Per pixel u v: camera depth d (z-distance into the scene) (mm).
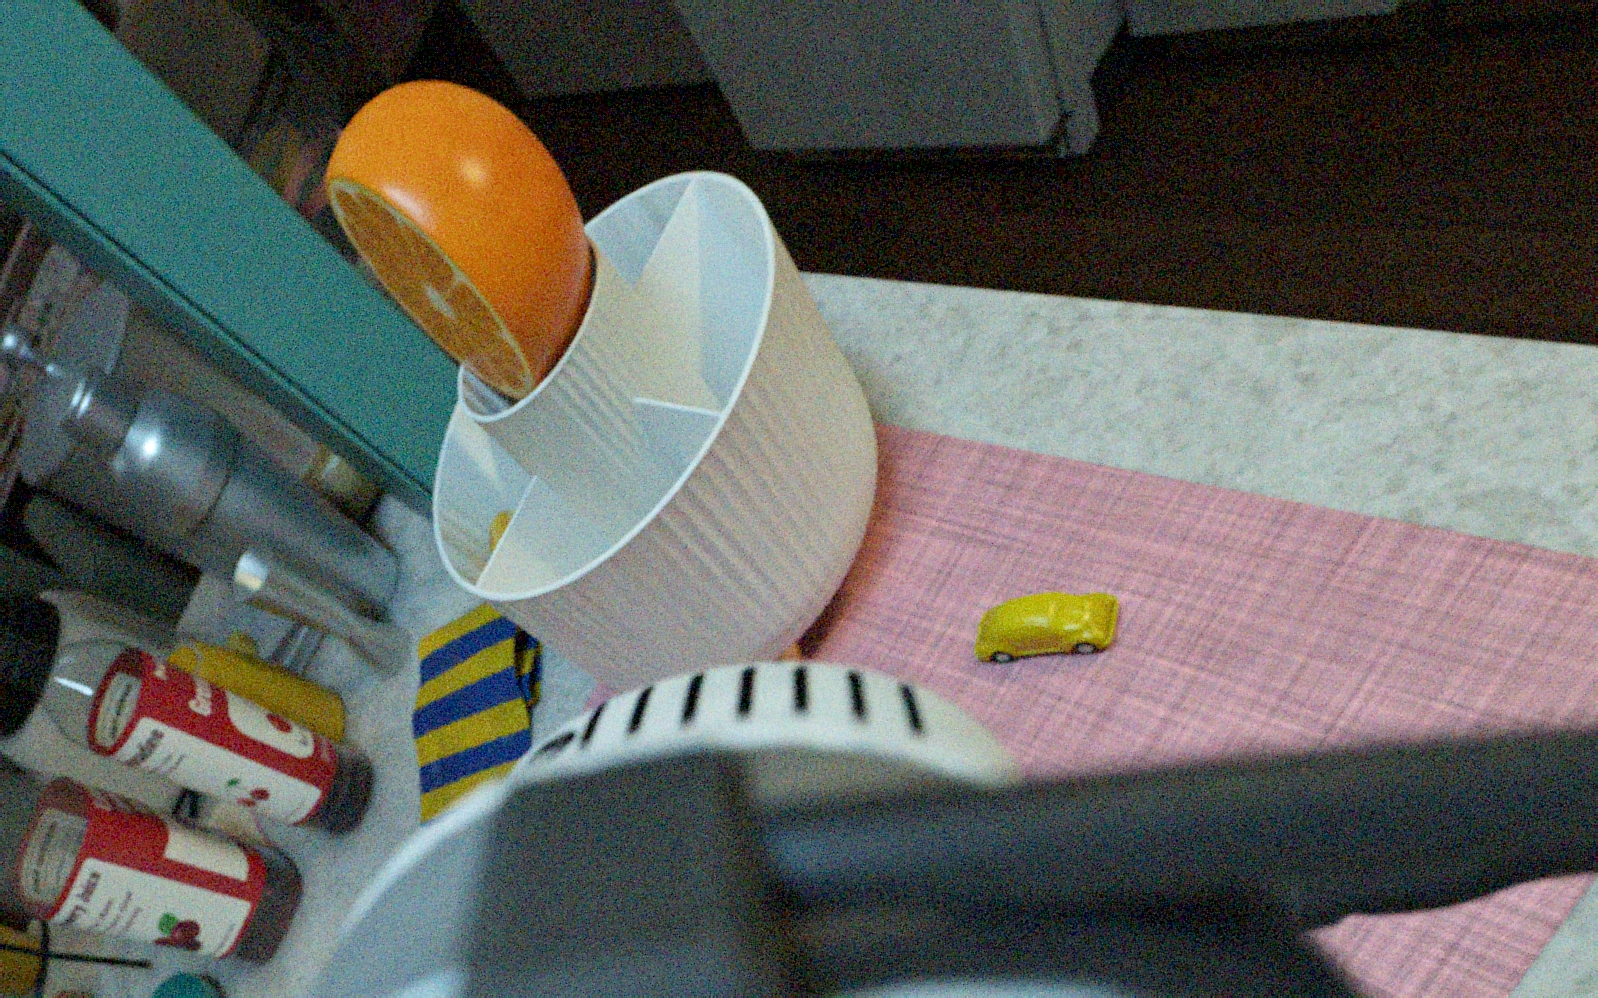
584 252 346
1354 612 337
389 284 370
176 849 627
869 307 505
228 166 451
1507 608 311
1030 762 395
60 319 3386
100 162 422
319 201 616
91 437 570
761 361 349
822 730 57
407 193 304
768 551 396
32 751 771
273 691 672
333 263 498
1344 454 351
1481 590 316
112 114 417
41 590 2115
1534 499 314
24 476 741
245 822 781
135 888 613
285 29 2970
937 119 1545
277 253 480
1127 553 391
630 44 2130
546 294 334
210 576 935
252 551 622
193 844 640
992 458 439
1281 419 367
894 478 469
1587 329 1100
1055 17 1358
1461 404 333
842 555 426
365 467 624
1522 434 320
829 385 391
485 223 311
